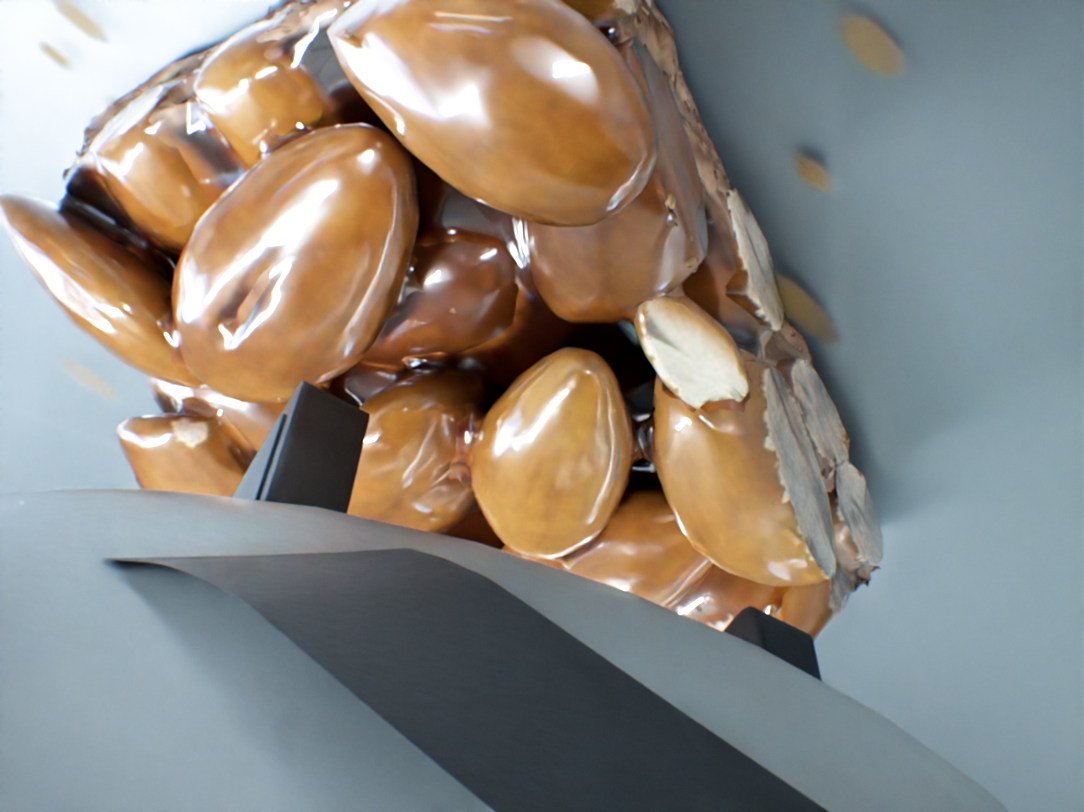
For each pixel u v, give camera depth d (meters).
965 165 0.102
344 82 0.096
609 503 0.108
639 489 0.117
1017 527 0.129
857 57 0.097
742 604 0.120
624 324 0.105
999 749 0.156
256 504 0.050
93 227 0.108
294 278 0.097
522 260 0.103
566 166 0.084
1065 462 0.121
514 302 0.105
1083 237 0.104
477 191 0.088
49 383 0.146
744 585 0.120
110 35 0.110
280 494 0.069
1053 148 0.099
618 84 0.082
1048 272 0.107
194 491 0.118
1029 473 0.123
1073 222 0.103
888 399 0.121
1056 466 0.122
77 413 0.148
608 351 0.107
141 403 0.145
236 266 0.098
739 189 0.108
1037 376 0.115
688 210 0.094
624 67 0.083
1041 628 0.139
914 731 0.157
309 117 0.097
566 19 0.082
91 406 0.147
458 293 0.104
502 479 0.107
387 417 0.107
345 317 0.099
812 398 0.114
